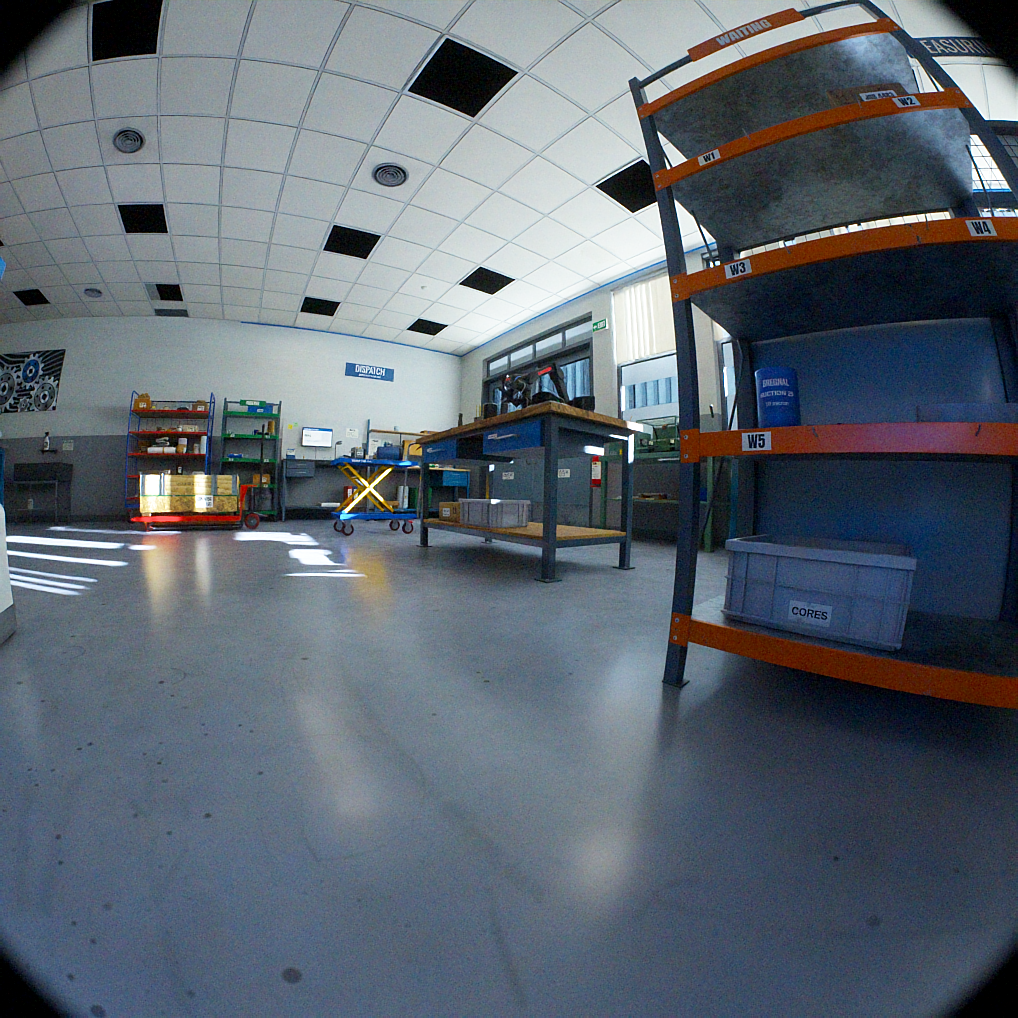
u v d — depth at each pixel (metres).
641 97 0.706
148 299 3.535
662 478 3.984
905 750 0.362
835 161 0.463
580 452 2.102
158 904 0.151
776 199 0.686
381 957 0.190
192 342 4.504
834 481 0.845
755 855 0.288
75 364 3.286
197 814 0.304
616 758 0.537
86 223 1.646
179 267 3.101
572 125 1.963
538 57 1.340
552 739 0.600
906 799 0.264
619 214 3.022
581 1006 0.145
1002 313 0.330
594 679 0.835
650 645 1.034
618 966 0.185
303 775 0.446
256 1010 0.090
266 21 0.691
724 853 0.306
